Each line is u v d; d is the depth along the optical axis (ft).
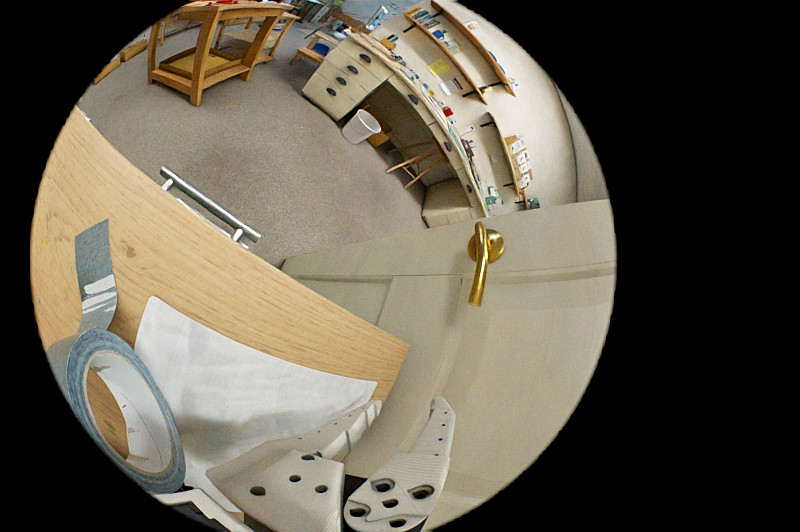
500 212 5.416
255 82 3.085
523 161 2.766
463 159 3.324
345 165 4.432
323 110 4.207
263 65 3.170
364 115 4.141
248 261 0.333
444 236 0.932
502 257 0.566
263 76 3.199
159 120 1.895
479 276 0.491
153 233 0.232
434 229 1.023
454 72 2.122
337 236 4.096
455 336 0.618
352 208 4.412
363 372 0.469
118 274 0.183
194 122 2.391
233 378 0.286
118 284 0.182
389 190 5.367
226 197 2.862
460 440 0.286
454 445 0.286
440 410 0.167
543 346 0.236
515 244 0.518
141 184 0.210
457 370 0.530
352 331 0.454
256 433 0.281
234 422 0.262
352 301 1.330
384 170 5.365
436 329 0.708
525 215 0.491
